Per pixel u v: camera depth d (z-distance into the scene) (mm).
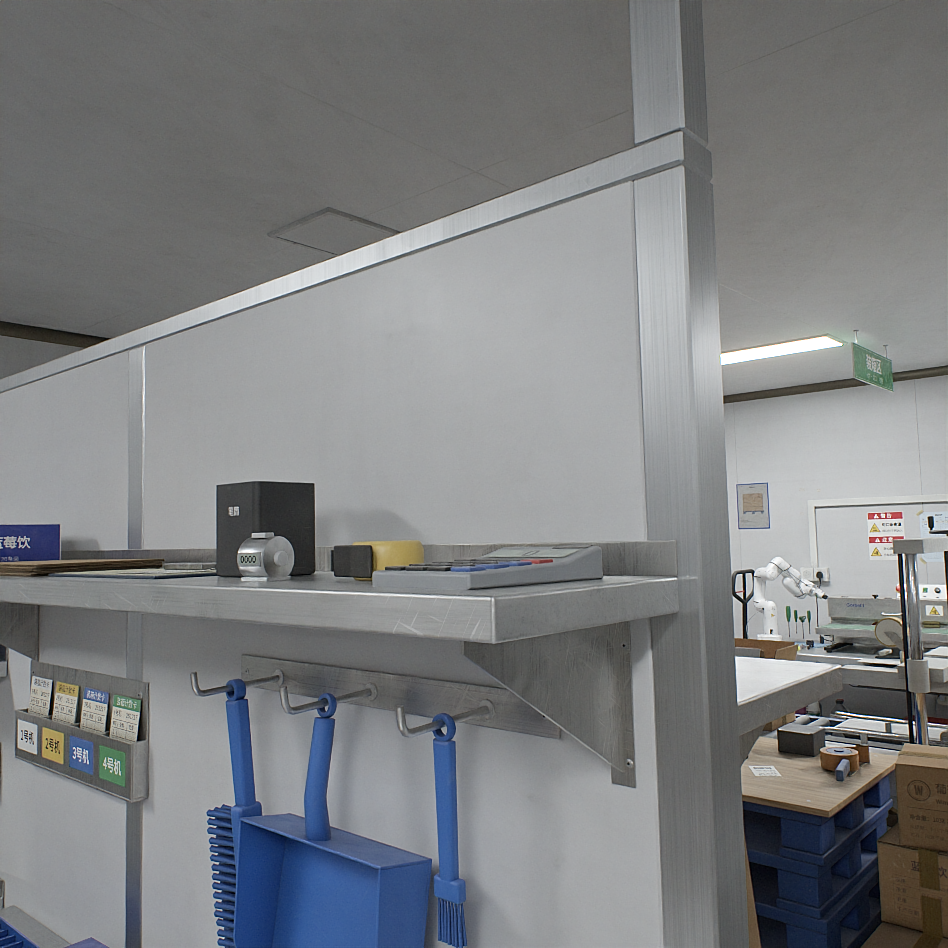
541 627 566
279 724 1067
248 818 944
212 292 3222
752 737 928
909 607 3010
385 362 963
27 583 1009
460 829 860
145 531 1312
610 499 759
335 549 791
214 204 2385
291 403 1077
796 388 5672
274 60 1678
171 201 2357
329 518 1018
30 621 1557
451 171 2207
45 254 2759
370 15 1541
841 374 5266
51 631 1522
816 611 5542
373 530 965
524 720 806
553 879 782
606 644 728
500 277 855
